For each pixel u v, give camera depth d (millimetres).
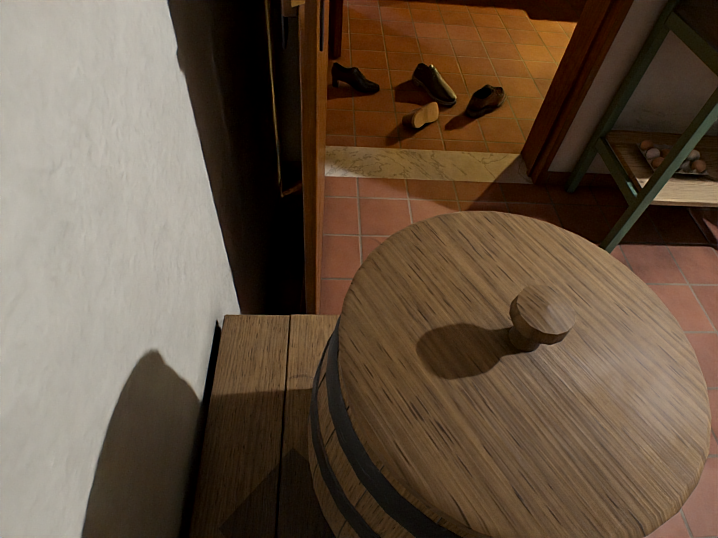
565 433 246
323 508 378
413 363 265
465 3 3018
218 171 684
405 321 283
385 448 236
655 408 259
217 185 680
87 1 293
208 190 626
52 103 259
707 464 1219
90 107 302
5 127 220
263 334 667
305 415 598
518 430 245
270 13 1282
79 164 290
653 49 1399
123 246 359
